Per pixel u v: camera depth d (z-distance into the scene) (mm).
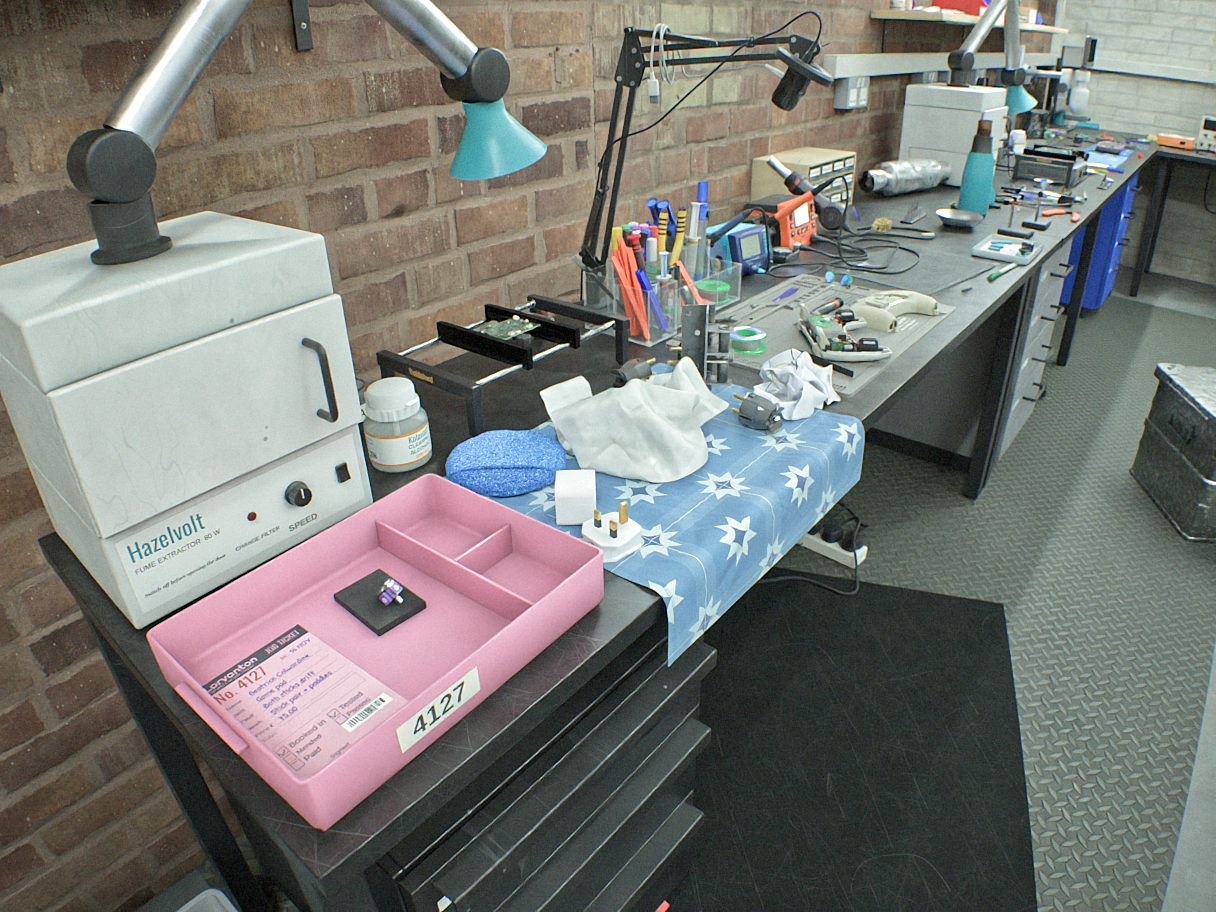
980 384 2124
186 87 624
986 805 1289
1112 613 1702
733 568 765
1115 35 3750
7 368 609
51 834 989
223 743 543
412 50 1089
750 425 938
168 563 645
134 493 593
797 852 1236
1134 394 2714
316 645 625
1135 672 1536
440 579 693
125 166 599
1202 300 3685
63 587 926
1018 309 1856
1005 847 1213
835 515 2069
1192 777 1293
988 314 1349
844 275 1494
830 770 1378
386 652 618
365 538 724
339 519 780
